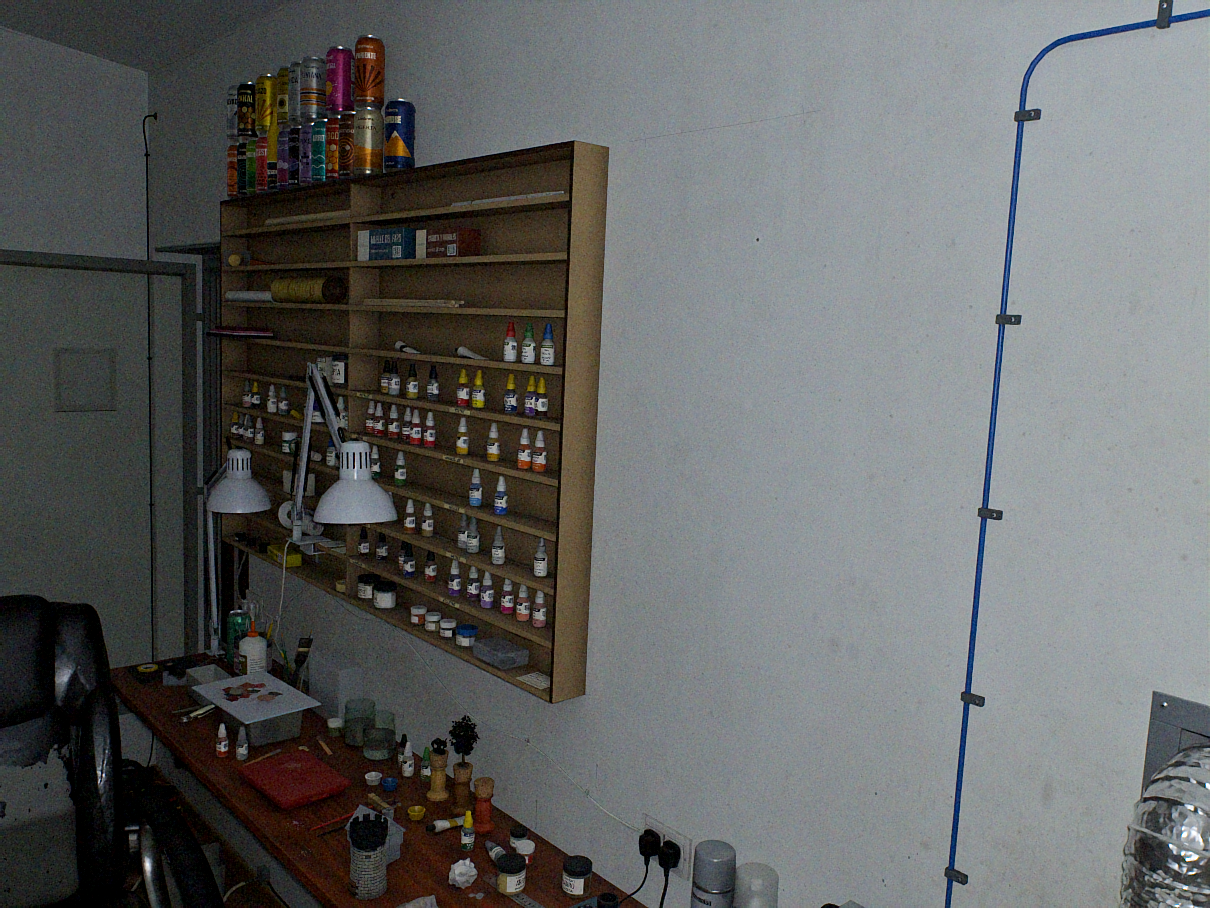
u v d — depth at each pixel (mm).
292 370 2763
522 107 1938
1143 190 1107
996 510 1245
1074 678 1191
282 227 2594
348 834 1897
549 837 1988
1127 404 1131
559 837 1964
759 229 1515
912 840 1367
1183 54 1071
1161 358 1102
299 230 2591
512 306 1986
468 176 2079
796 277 1468
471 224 2079
